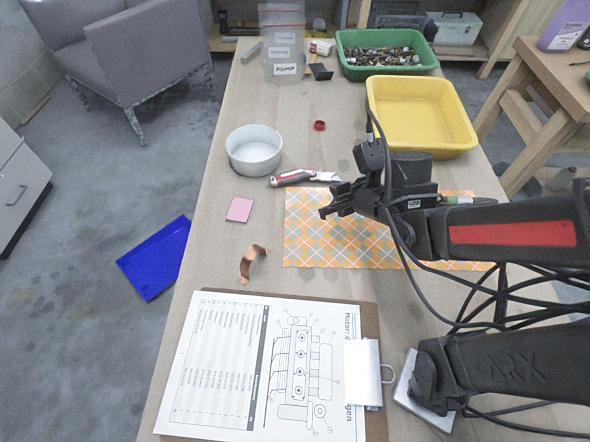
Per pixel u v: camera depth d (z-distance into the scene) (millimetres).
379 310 520
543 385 217
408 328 503
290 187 681
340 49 944
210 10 2655
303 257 578
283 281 550
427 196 381
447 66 2608
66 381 1192
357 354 469
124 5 1933
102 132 2072
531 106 2276
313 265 568
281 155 743
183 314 514
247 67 983
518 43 1123
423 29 2313
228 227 618
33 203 1603
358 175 705
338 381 453
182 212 1679
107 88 1686
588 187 1478
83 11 1795
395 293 538
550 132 999
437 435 419
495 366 261
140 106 2248
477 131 1400
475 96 2348
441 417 419
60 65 1909
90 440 1084
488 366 270
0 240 1406
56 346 1268
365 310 517
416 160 379
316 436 414
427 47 955
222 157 738
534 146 1063
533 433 421
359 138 782
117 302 1379
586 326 185
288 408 432
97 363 1231
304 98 884
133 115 1813
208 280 550
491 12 2384
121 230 1607
